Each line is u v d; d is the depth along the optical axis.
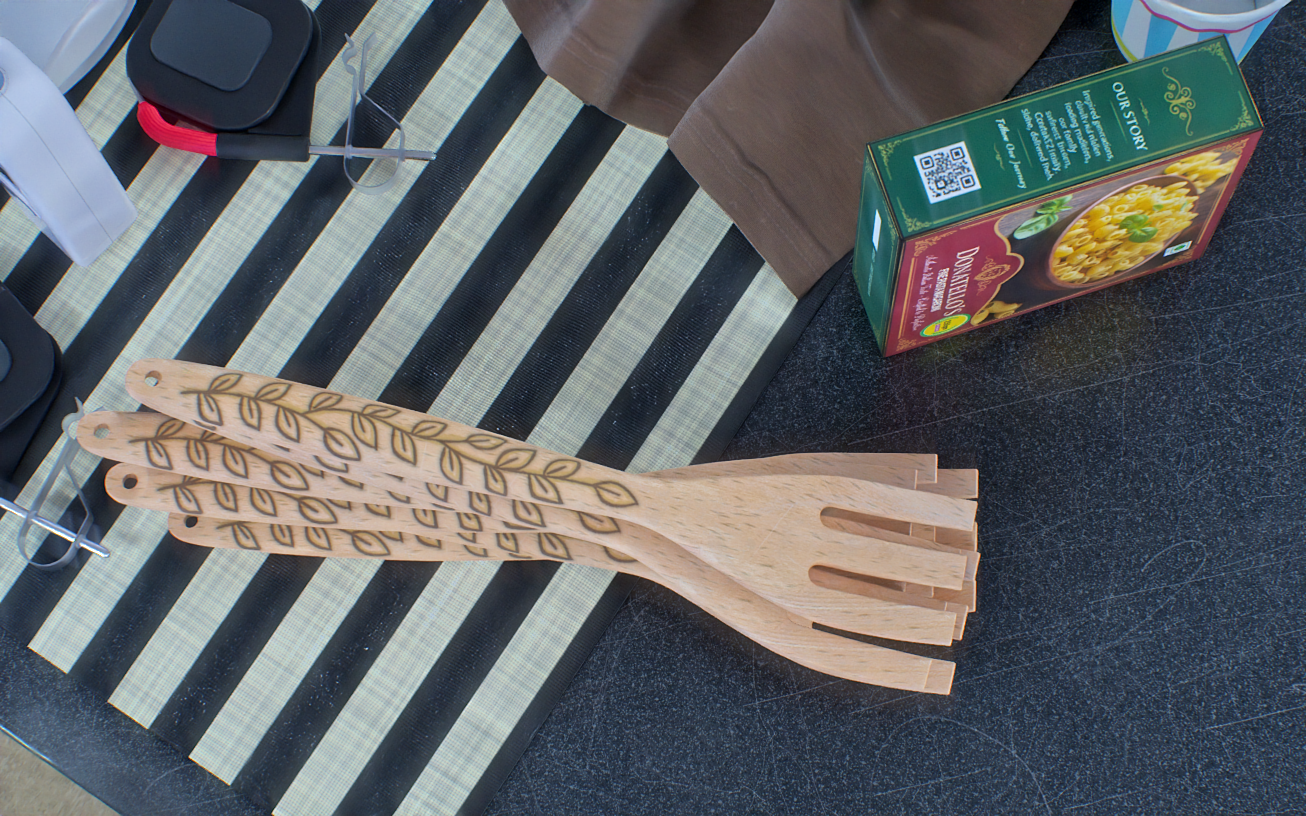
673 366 0.976
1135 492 0.959
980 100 0.997
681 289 0.985
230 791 0.940
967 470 0.948
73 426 0.978
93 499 0.970
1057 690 0.940
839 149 0.983
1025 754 0.934
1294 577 0.948
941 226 0.853
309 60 1.013
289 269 0.992
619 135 1.003
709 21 1.008
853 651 0.906
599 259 0.989
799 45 0.966
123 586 0.961
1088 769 0.932
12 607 0.960
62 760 0.945
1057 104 0.863
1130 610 0.947
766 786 0.934
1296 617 0.944
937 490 0.949
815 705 0.941
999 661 0.943
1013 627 0.947
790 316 0.980
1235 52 0.965
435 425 0.891
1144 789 0.929
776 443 0.969
